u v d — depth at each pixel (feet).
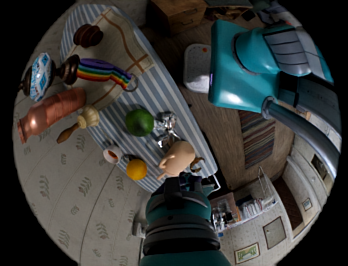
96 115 0.850
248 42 0.434
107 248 0.442
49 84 0.319
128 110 0.871
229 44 0.633
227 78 0.799
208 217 0.242
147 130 0.696
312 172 1.900
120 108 0.860
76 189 0.674
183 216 0.194
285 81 0.636
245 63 0.642
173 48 2.697
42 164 0.341
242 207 4.358
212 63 0.845
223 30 0.562
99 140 1.034
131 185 1.565
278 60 0.315
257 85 0.796
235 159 4.932
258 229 2.893
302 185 2.812
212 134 4.210
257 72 0.663
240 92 0.851
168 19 1.371
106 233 0.628
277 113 0.707
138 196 1.559
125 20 0.444
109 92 0.780
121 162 1.187
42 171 0.310
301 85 0.406
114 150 0.907
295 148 4.223
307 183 2.133
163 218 0.194
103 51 0.581
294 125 0.487
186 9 1.089
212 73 0.878
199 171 1.234
